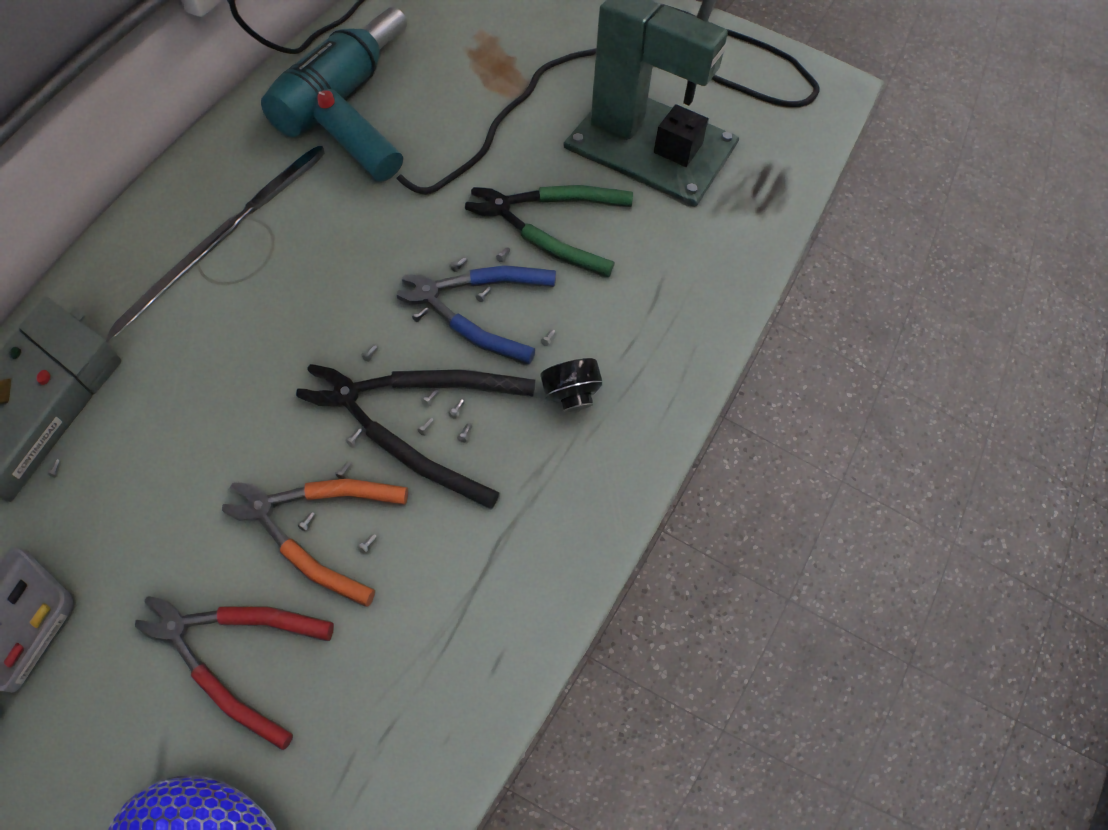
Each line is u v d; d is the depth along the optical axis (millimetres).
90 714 530
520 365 681
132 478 624
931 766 1322
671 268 732
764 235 754
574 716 1377
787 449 1629
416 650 569
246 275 722
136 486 621
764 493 1583
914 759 1330
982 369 1732
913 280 1845
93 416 650
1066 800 1269
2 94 571
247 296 710
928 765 1323
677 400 669
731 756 1343
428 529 613
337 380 659
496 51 875
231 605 579
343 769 526
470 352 686
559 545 609
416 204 762
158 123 777
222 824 439
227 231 741
